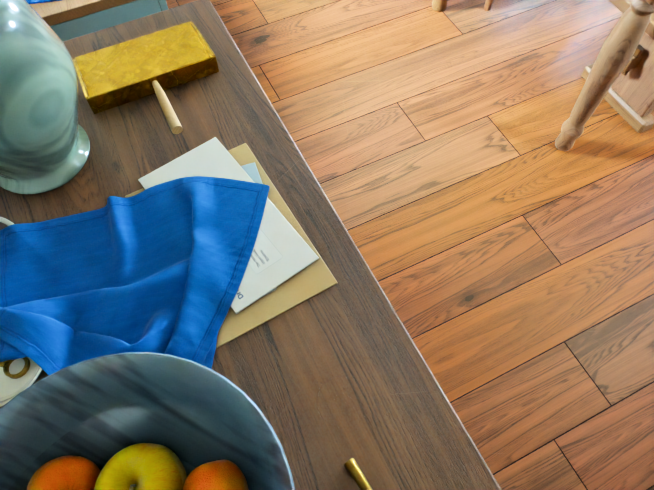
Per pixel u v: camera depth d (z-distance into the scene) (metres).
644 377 1.437
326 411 0.532
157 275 0.581
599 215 1.682
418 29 2.093
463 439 0.519
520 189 1.730
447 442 0.518
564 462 1.334
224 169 0.666
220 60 0.767
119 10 1.425
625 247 1.628
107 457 0.499
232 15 2.132
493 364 1.454
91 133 0.703
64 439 0.488
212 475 0.445
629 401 1.406
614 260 1.606
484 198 1.713
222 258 0.604
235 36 2.073
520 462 1.334
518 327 1.504
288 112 1.887
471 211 1.689
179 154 0.686
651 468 1.328
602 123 1.863
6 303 0.583
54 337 0.546
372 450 0.514
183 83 0.744
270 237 0.620
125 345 0.542
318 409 0.533
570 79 1.964
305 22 2.112
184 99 0.731
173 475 0.452
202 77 0.751
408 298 1.547
